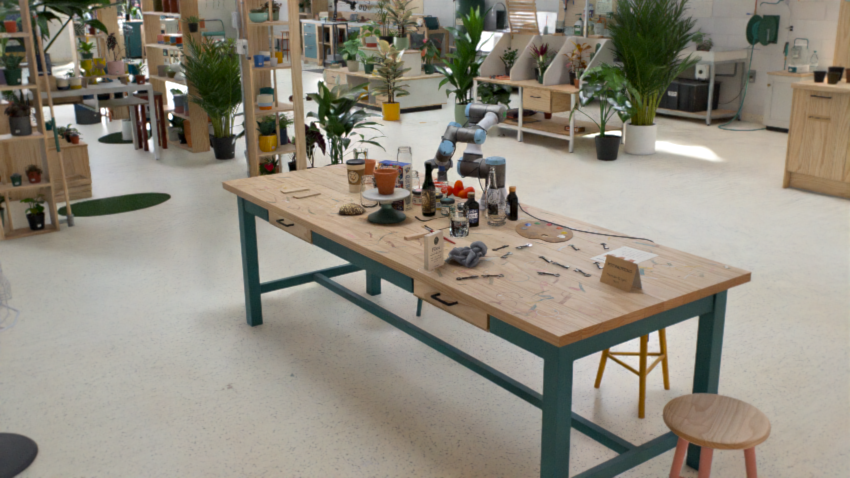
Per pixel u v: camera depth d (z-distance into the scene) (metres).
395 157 8.549
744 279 2.886
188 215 6.536
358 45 11.879
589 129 8.951
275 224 3.982
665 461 3.170
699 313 2.882
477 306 2.694
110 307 4.719
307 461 3.196
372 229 3.438
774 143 9.040
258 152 7.037
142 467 3.168
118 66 8.224
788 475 3.073
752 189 7.132
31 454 3.227
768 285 4.941
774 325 4.380
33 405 3.640
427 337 3.777
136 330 4.406
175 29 19.640
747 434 2.462
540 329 2.463
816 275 5.095
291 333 4.347
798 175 7.096
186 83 8.667
